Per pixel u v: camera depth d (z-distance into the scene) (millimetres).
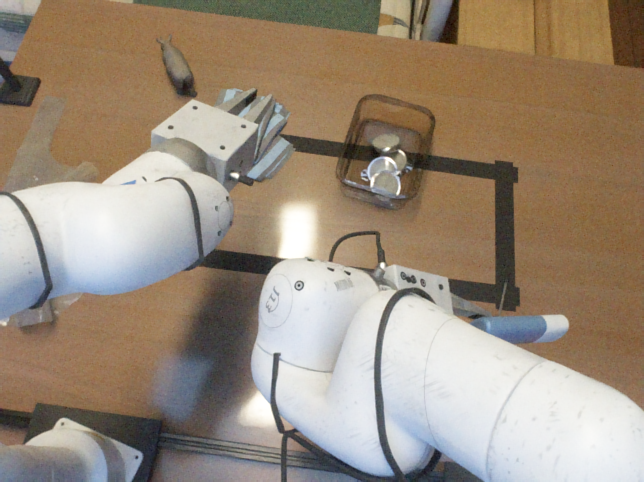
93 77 993
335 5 1281
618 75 1040
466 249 880
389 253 872
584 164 955
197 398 770
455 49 1052
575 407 262
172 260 404
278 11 1278
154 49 1025
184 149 517
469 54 1048
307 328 400
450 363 308
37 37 1026
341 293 411
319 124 969
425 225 895
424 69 1029
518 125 984
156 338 803
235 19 1063
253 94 699
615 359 815
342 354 365
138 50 1022
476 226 897
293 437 395
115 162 922
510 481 272
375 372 334
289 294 403
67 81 987
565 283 862
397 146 917
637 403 790
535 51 1472
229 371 787
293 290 403
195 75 1003
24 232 335
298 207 900
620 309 847
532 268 870
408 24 1316
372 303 366
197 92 988
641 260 883
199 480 727
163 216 390
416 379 315
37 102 966
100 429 724
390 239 882
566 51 1472
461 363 304
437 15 1073
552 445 256
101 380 775
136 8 1065
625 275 871
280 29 1056
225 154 542
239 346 802
